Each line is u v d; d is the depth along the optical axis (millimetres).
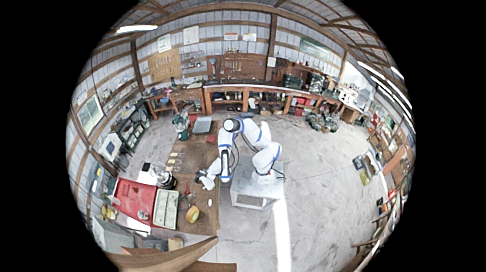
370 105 3086
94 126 741
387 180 1232
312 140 2576
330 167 1993
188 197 854
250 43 2138
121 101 1680
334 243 834
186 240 1053
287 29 1665
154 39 1385
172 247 755
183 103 3135
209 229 683
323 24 1035
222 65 2561
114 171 1402
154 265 93
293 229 1226
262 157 681
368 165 1734
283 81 2644
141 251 191
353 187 1552
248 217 1405
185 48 2000
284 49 2225
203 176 818
